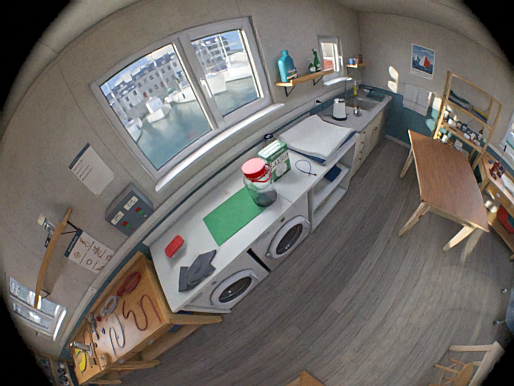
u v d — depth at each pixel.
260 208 1.041
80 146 0.443
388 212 1.671
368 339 0.947
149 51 0.473
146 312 0.740
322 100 1.665
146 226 1.004
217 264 0.873
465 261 0.853
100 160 0.583
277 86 1.184
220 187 1.271
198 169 1.141
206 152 1.031
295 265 1.629
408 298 1.028
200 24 0.524
